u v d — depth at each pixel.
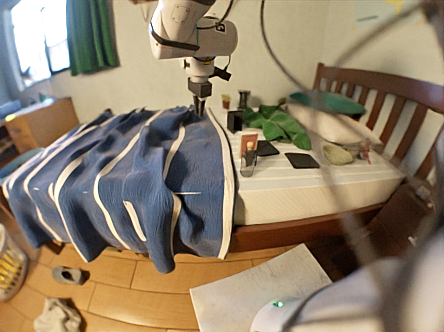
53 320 0.256
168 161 0.449
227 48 0.325
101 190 0.336
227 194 0.372
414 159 0.448
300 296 0.243
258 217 0.452
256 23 0.888
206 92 0.494
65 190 0.324
